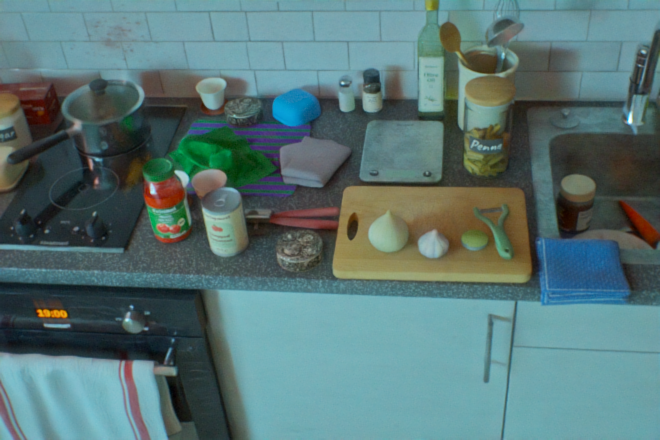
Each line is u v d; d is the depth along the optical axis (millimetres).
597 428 1812
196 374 1779
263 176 1826
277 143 1917
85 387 1733
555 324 1622
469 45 1919
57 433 1882
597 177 1943
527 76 1953
